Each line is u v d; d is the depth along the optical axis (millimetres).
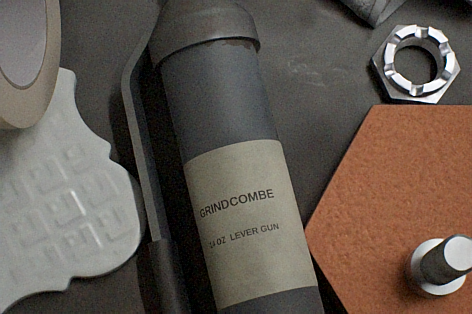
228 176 523
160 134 586
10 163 567
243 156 525
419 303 548
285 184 534
